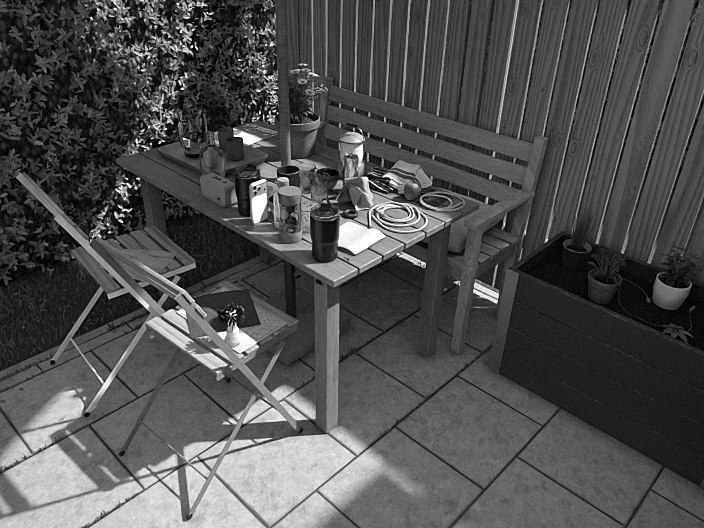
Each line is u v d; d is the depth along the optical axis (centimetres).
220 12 324.2
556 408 232.3
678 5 195.4
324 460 207.9
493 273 290.4
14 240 286.2
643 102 213.9
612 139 226.5
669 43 201.3
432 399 234.9
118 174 304.7
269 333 189.3
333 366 204.2
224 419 222.9
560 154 243.6
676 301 211.1
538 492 198.7
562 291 213.3
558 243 250.0
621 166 227.9
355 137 228.7
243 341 185.5
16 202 279.5
